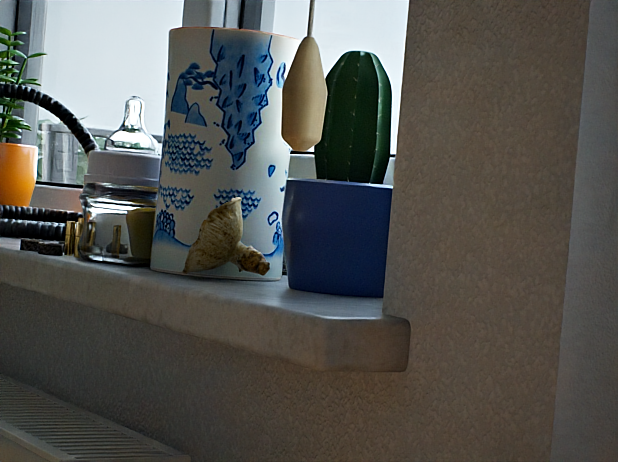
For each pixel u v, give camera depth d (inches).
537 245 27.35
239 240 38.19
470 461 28.68
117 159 41.60
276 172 39.98
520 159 27.93
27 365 49.80
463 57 29.68
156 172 41.99
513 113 28.19
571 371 26.83
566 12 27.05
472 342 28.86
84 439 36.95
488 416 28.29
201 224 37.40
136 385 42.18
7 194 61.47
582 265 26.81
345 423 32.61
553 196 27.05
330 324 29.58
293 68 27.11
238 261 38.05
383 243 36.68
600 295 27.11
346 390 32.66
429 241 30.30
